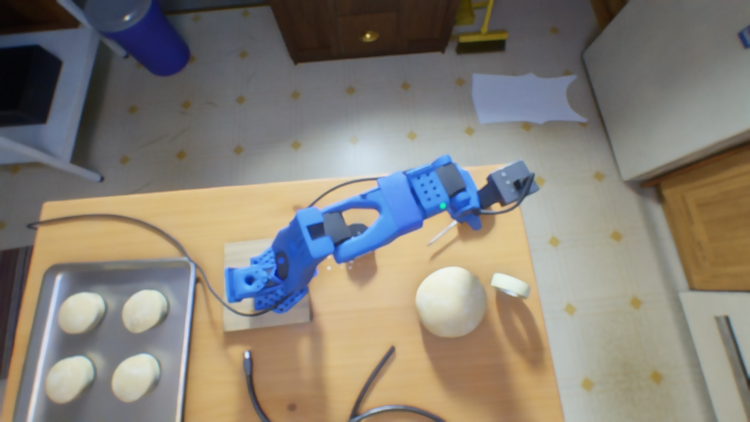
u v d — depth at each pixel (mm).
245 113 1592
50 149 1303
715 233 1131
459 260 508
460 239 517
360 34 1469
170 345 478
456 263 507
